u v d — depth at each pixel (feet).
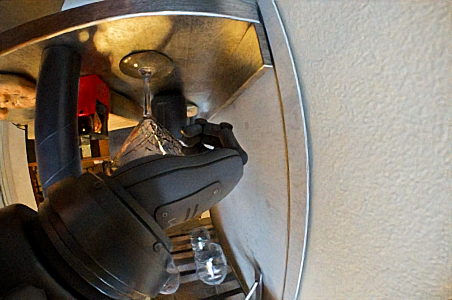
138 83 0.746
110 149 2.413
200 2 0.341
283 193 0.483
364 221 0.215
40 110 0.248
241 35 0.479
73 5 0.713
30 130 0.608
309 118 0.352
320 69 0.284
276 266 0.546
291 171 0.422
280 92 0.417
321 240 0.330
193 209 0.237
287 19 0.326
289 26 0.329
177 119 1.011
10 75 0.211
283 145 0.458
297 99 0.356
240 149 0.349
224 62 0.689
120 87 0.729
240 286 1.155
